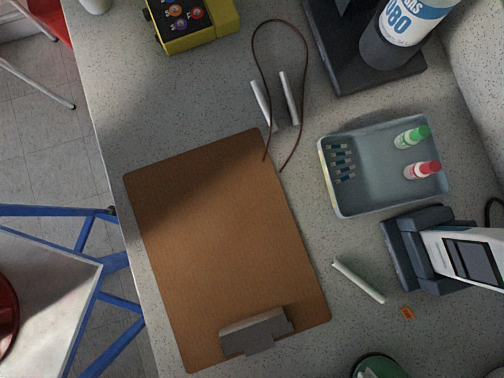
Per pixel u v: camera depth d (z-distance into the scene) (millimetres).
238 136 430
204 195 421
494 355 397
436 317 403
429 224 364
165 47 422
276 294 405
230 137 430
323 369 397
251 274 408
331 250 414
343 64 426
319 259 413
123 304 1080
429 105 435
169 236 415
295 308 403
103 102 440
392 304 405
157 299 409
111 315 1274
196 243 414
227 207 419
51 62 1402
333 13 435
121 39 451
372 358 388
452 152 427
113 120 437
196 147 431
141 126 436
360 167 422
